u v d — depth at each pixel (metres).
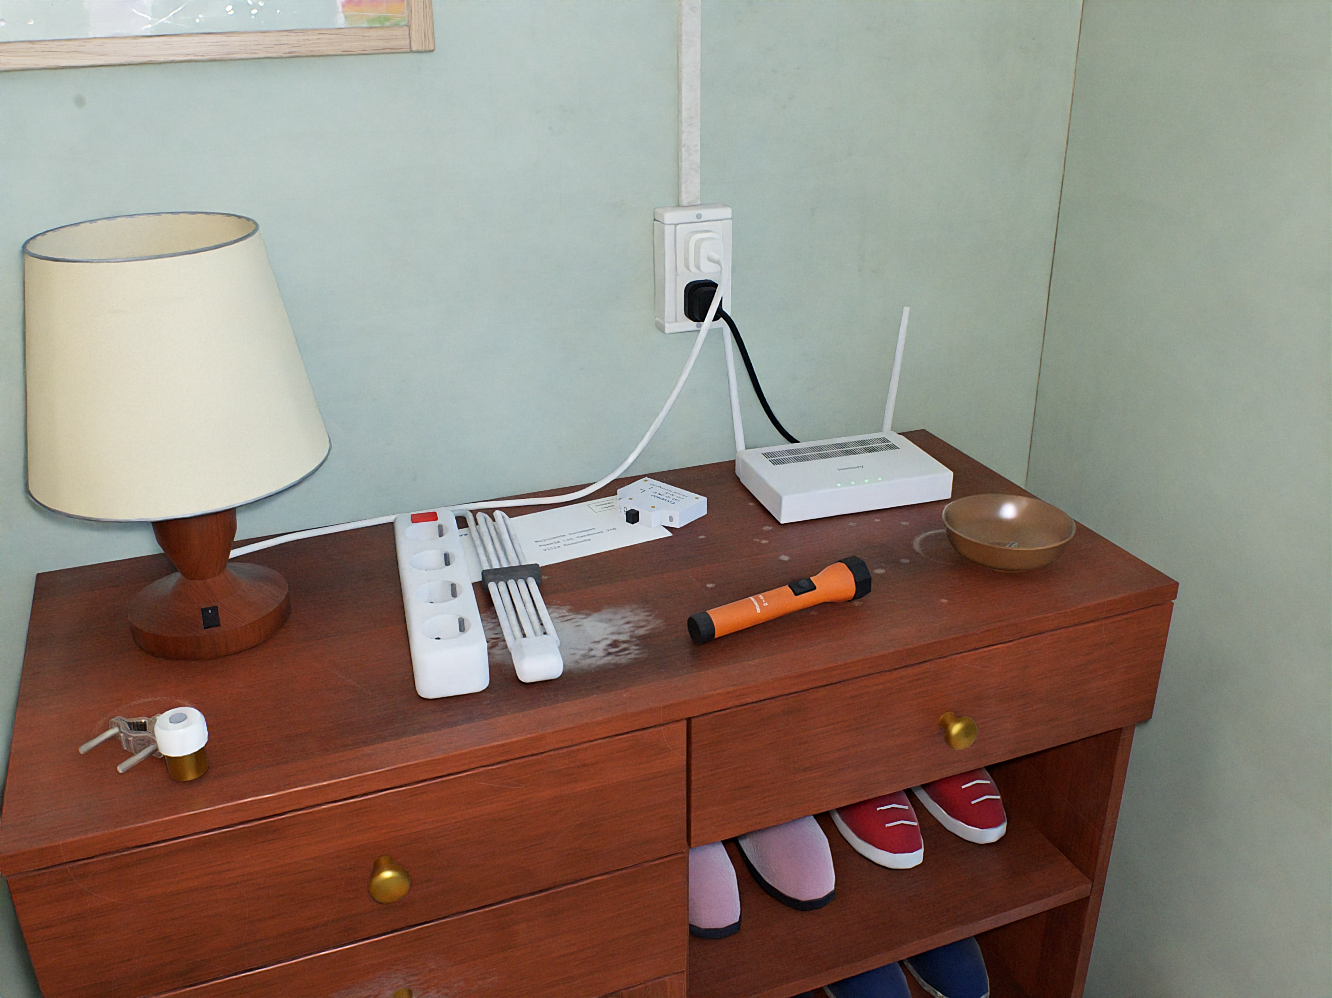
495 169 1.147
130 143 1.021
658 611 1.045
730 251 1.238
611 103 1.165
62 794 0.818
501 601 1.038
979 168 1.348
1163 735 1.387
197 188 1.055
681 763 0.946
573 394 1.268
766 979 1.131
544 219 1.184
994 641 1.025
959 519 1.154
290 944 0.873
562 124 1.155
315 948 0.882
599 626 1.022
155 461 0.857
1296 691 1.196
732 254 1.274
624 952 1.002
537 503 1.245
